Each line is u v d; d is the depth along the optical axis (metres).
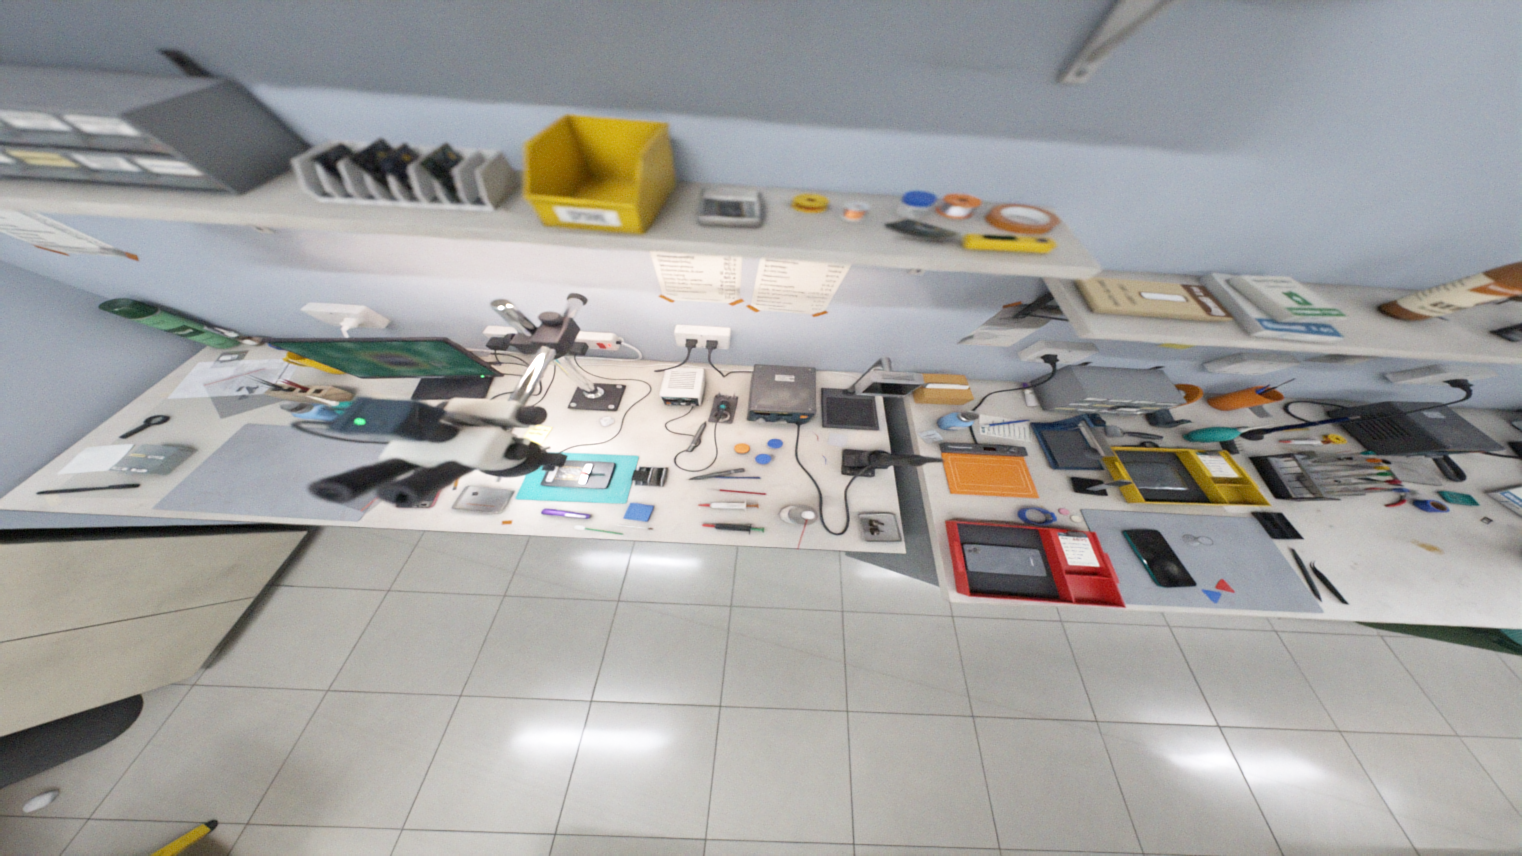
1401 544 0.772
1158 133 0.365
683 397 0.819
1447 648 1.302
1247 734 1.134
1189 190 0.423
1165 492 0.812
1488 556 0.766
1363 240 0.480
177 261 0.653
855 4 0.285
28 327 0.712
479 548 1.339
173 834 0.916
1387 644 1.300
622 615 1.237
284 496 0.715
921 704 1.138
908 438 0.929
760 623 1.244
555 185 0.367
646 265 0.601
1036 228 0.395
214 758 0.996
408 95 0.365
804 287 0.636
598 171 0.420
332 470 0.750
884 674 1.178
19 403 0.714
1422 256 0.502
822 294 0.653
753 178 0.436
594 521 0.718
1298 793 1.061
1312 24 0.283
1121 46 0.301
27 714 0.791
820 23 0.297
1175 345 0.766
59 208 0.359
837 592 1.311
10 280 0.688
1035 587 0.683
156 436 0.776
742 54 0.319
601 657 1.168
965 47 0.307
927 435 0.872
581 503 0.737
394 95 0.366
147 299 0.793
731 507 0.734
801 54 0.317
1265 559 0.736
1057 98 0.340
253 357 0.911
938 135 0.377
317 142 0.419
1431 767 1.109
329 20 0.310
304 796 0.963
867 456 0.695
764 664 1.178
